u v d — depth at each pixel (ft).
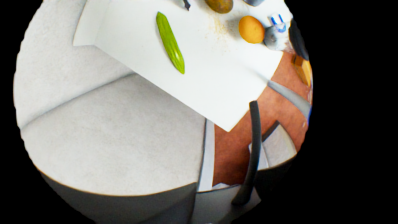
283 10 0.495
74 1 0.733
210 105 1.160
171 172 1.448
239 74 0.980
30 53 0.549
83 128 1.357
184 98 1.227
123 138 1.591
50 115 1.136
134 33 1.181
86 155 1.088
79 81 1.604
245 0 0.665
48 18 0.562
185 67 1.130
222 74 1.036
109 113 1.835
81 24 1.004
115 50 1.314
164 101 2.957
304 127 2.372
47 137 0.884
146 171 1.316
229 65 0.990
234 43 0.913
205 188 1.300
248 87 0.980
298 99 0.327
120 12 1.149
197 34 1.000
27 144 0.480
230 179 4.927
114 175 1.075
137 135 1.761
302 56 0.258
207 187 1.325
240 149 4.239
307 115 0.178
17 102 0.446
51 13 0.558
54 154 0.801
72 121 1.327
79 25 0.995
